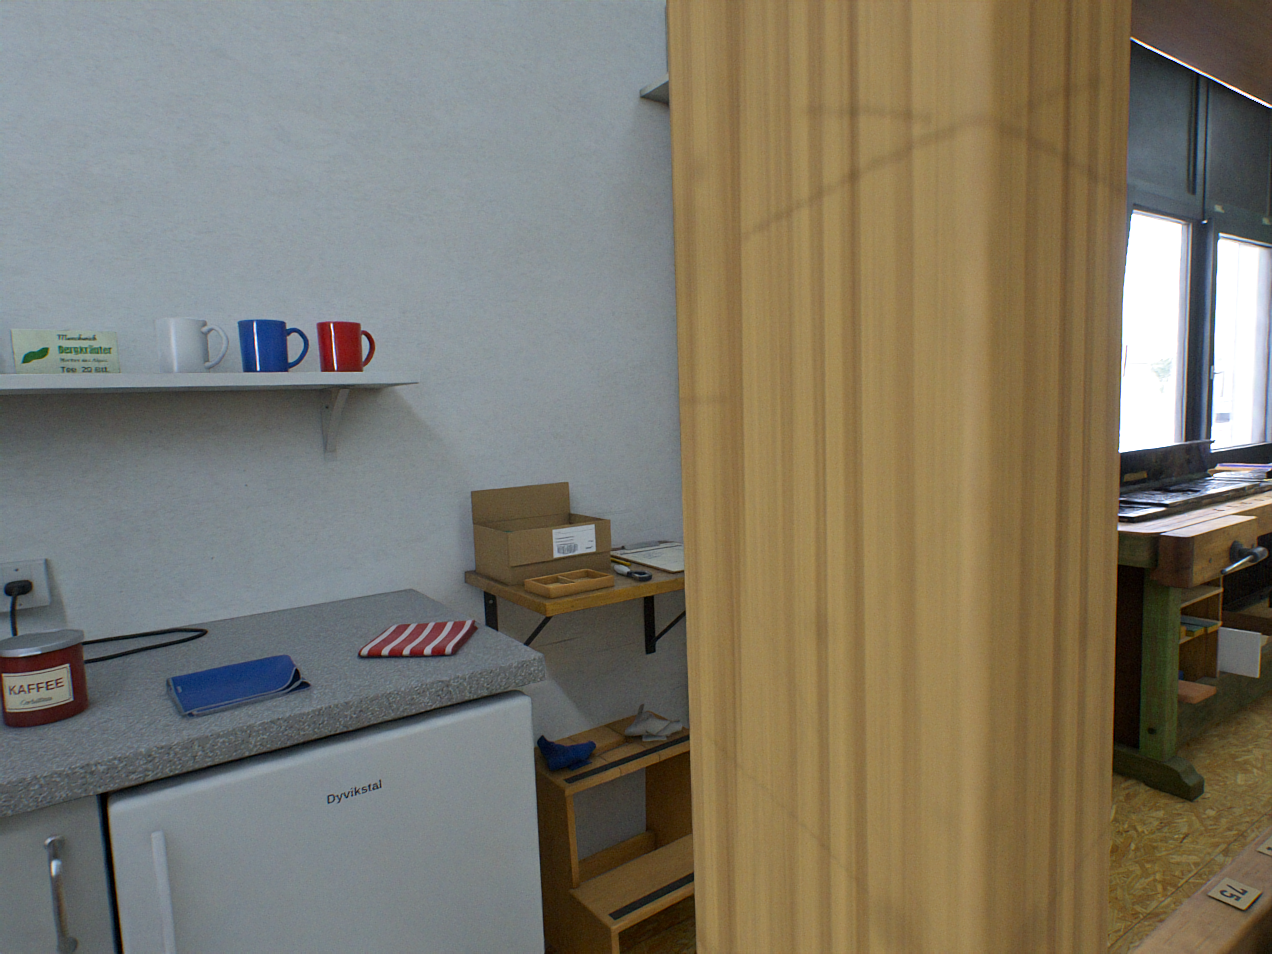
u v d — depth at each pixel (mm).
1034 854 71
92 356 1266
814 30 72
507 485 1853
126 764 920
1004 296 63
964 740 66
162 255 1435
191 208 1456
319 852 1054
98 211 1377
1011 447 65
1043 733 71
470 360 1782
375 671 1181
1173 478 3284
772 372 80
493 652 1253
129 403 1421
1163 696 2483
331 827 1061
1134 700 2602
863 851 76
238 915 1002
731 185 83
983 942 68
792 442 79
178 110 1435
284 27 1525
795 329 77
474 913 1190
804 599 79
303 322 1578
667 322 2086
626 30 1958
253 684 1120
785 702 83
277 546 1577
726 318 85
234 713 1033
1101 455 73
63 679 1030
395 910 1119
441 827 1151
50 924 922
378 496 1684
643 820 2146
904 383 67
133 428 1427
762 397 82
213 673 1138
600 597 1544
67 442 1373
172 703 1078
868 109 68
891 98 66
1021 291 64
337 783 1062
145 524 1447
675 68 89
